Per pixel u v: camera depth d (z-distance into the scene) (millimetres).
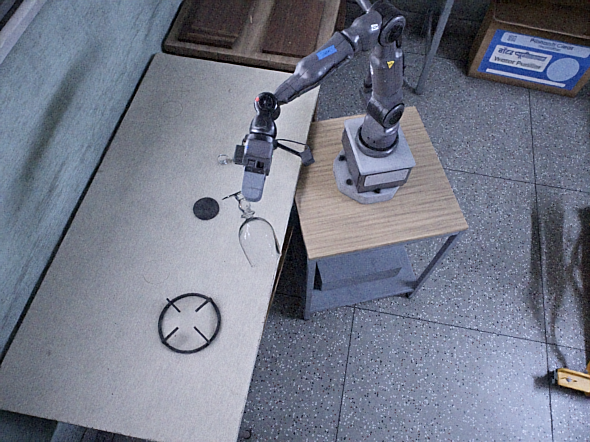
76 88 1223
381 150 1226
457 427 1758
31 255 1162
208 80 1552
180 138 1430
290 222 1993
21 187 1081
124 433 1028
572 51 2356
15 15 956
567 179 2336
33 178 1118
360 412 1773
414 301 1996
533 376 1859
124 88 1474
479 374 1856
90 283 1194
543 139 2458
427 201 1391
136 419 1042
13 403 1050
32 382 1073
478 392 1822
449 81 2642
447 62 2717
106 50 1334
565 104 2586
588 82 2676
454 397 1810
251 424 1740
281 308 1961
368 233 1332
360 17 828
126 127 1444
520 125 2500
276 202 1330
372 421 1759
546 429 1765
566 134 2480
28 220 1127
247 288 1201
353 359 1868
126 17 1410
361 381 1828
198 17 1661
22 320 1173
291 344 1889
